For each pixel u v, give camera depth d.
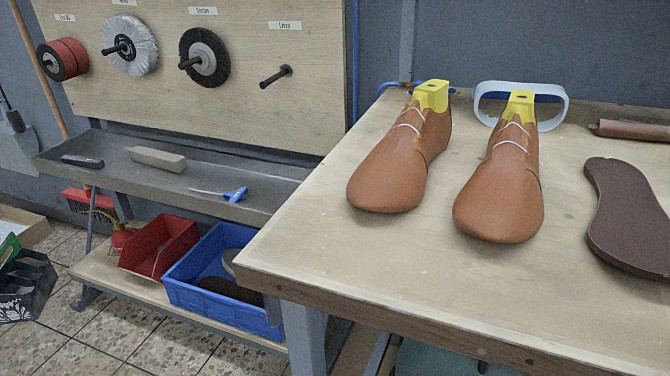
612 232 0.480
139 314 1.516
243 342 1.223
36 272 1.571
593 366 0.348
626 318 0.384
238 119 1.139
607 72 0.830
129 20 1.068
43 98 1.597
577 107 0.804
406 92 0.903
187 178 1.209
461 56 0.925
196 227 1.468
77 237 1.911
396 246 0.483
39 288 1.543
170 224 1.523
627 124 0.672
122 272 1.431
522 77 0.897
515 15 0.843
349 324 1.411
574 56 0.839
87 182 1.205
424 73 0.976
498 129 0.553
